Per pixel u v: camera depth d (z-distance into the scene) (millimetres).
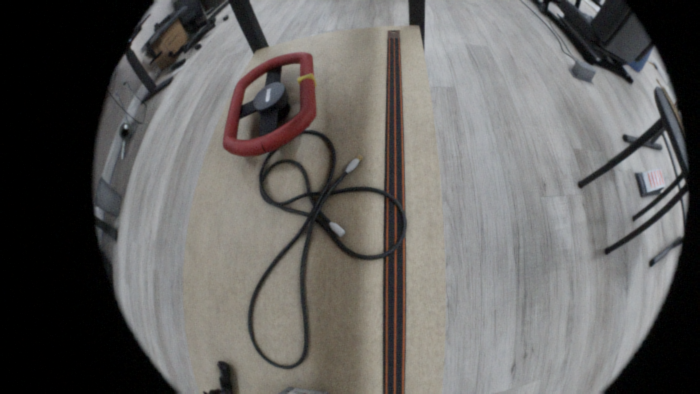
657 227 465
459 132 685
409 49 534
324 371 273
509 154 647
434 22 959
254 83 537
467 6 1053
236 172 424
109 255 548
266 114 418
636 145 324
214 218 386
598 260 486
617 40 588
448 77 783
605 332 375
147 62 1074
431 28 933
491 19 985
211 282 333
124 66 710
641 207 520
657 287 353
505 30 937
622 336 336
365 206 380
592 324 404
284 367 268
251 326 302
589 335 391
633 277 424
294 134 381
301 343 293
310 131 440
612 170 597
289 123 375
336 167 411
